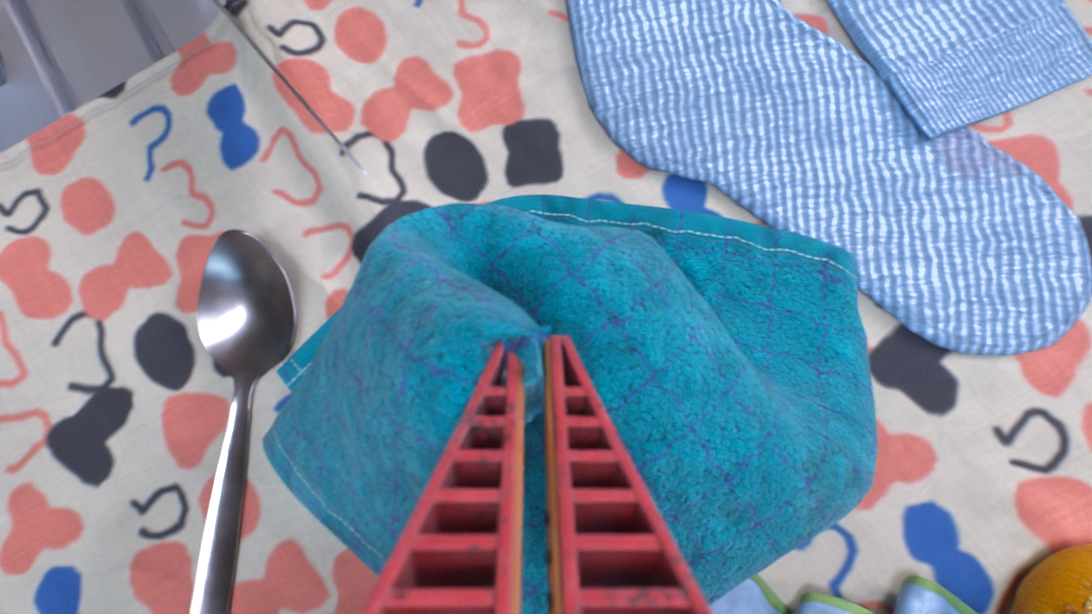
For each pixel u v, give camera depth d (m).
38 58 0.297
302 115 0.267
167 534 0.248
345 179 0.260
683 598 0.076
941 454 0.230
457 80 0.274
